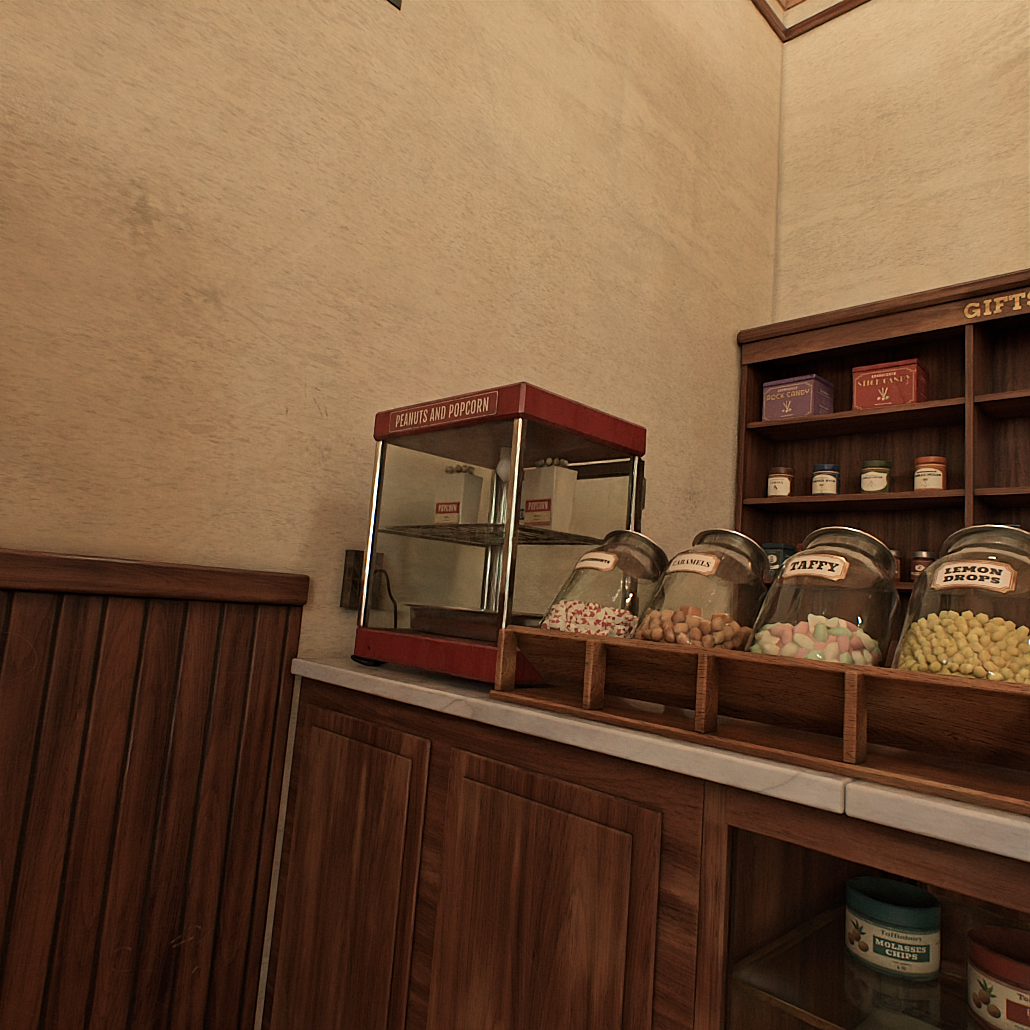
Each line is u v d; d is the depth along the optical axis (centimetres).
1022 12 249.8
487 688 117.9
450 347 175.2
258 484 139.9
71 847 115.6
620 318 224.0
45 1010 112.5
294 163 147.6
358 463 155.9
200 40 134.9
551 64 205.1
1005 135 247.8
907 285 263.0
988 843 60.1
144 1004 122.2
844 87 291.2
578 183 211.8
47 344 115.9
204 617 131.5
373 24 162.6
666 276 242.9
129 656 122.4
